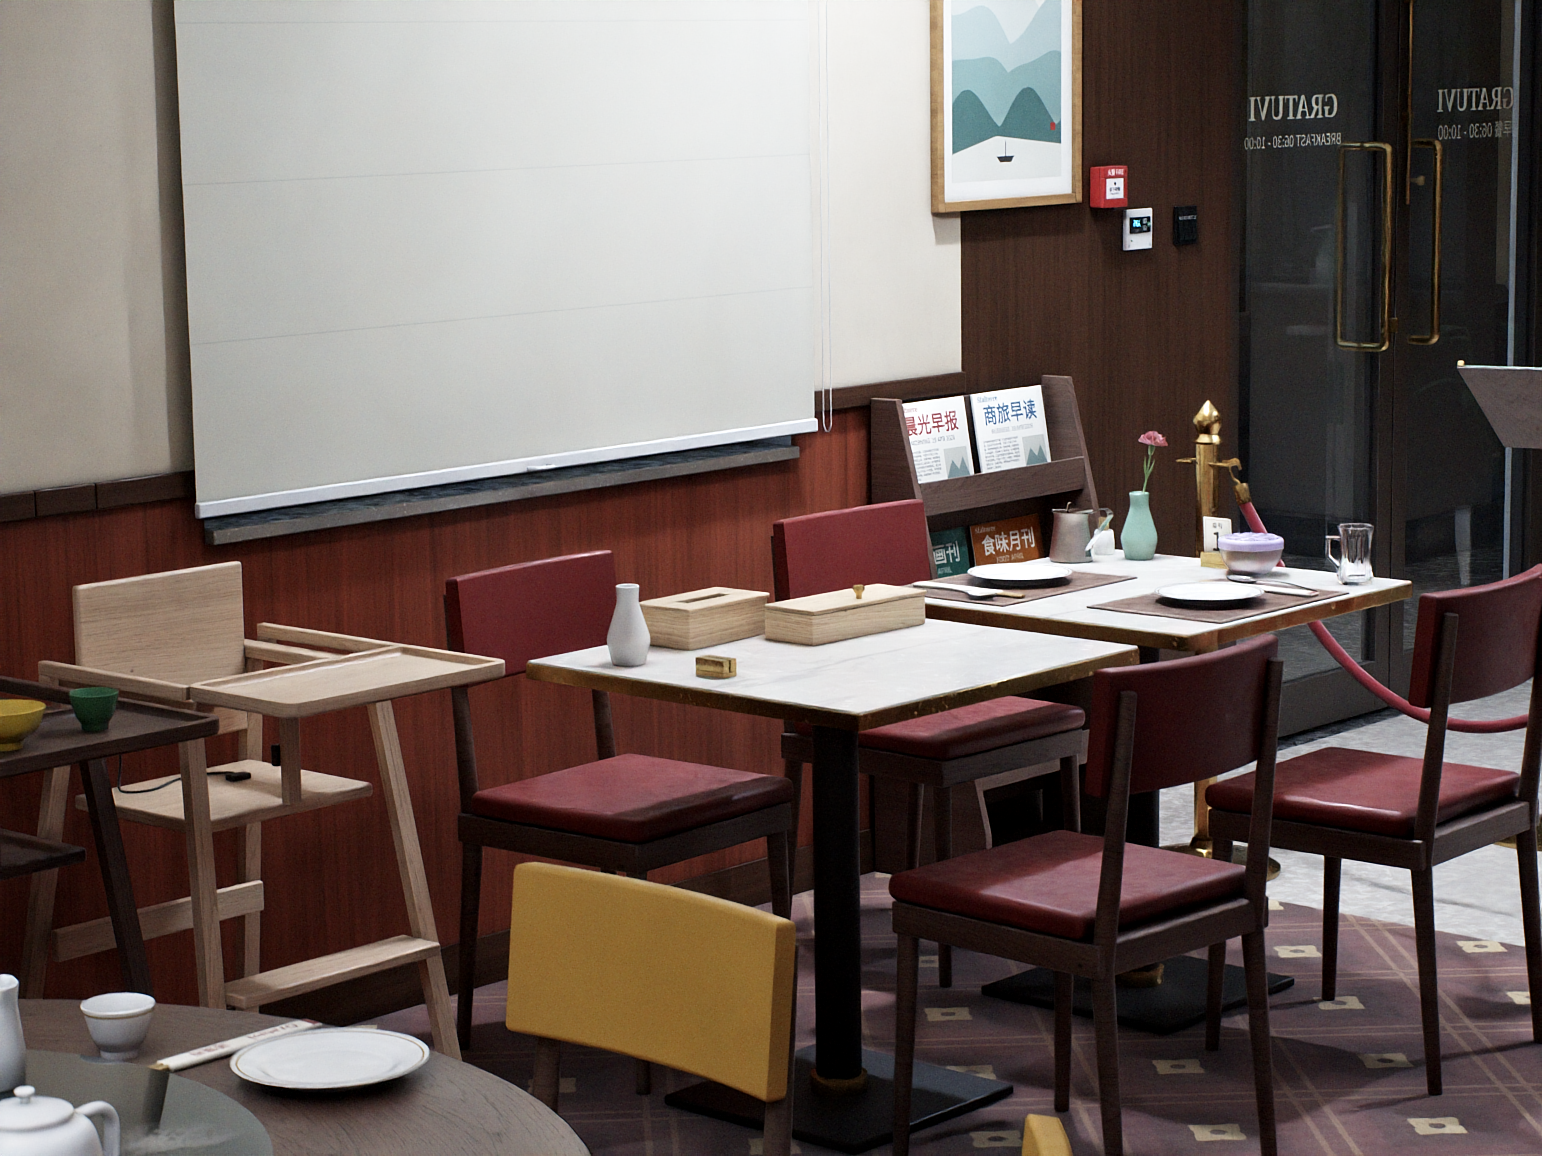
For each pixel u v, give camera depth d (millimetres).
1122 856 4914
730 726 6803
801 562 6477
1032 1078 5722
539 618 5980
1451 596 5498
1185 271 7833
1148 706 4906
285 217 5789
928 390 7151
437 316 6070
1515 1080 5679
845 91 6885
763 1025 3505
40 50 5421
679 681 5272
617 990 3689
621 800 5734
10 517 5443
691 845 5705
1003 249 7320
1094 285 7577
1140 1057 5832
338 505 6043
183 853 5788
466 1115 3144
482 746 6292
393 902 6162
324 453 5901
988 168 7238
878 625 5678
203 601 5512
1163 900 5075
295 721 5276
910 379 7104
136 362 5618
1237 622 5737
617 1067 5816
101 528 5596
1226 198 7929
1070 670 5389
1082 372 7573
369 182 5922
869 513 6634
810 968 6420
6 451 5443
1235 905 5157
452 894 6270
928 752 6227
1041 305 7438
